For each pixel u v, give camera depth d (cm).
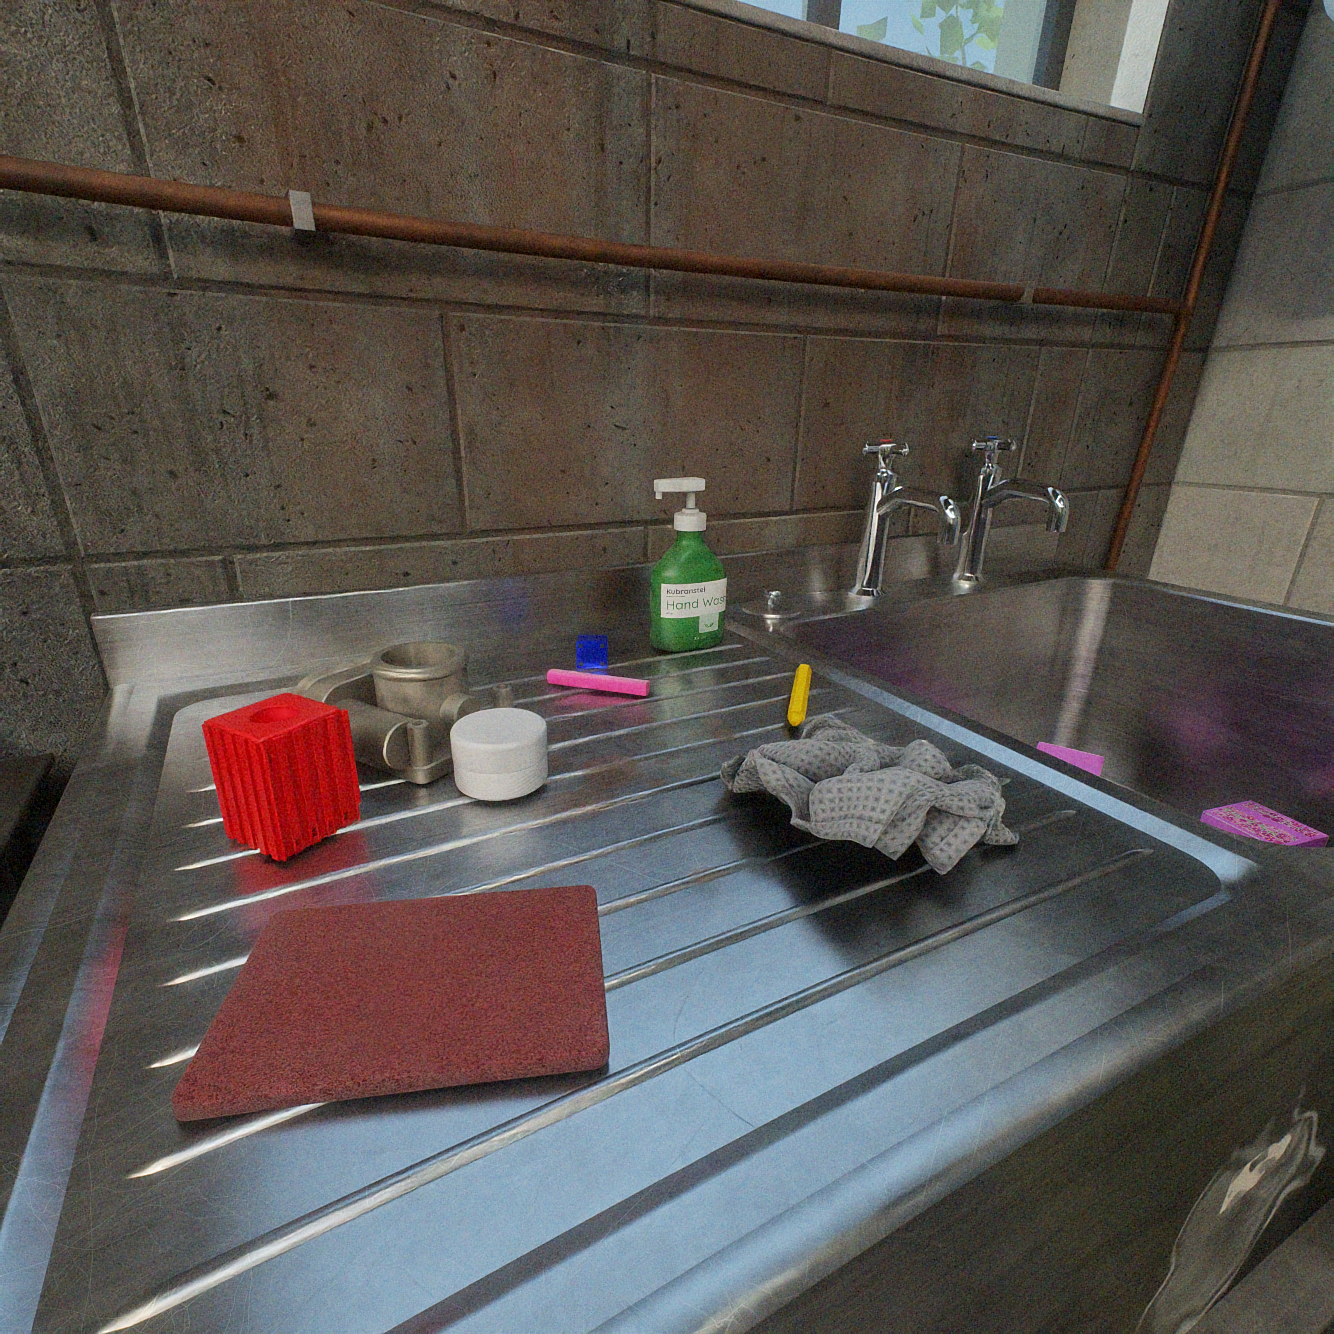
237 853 39.9
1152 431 111.3
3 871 56.5
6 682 58.6
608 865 39.4
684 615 70.3
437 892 37.2
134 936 34.2
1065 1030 29.0
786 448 85.7
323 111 56.5
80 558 58.4
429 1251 21.9
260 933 34.4
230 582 63.6
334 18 55.2
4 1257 21.5
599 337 71.4
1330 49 100.8
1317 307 104.8
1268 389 110.6
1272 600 113.9
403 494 67.5
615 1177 23.9
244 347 58.7
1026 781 48.9
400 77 58.0
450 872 38.7
